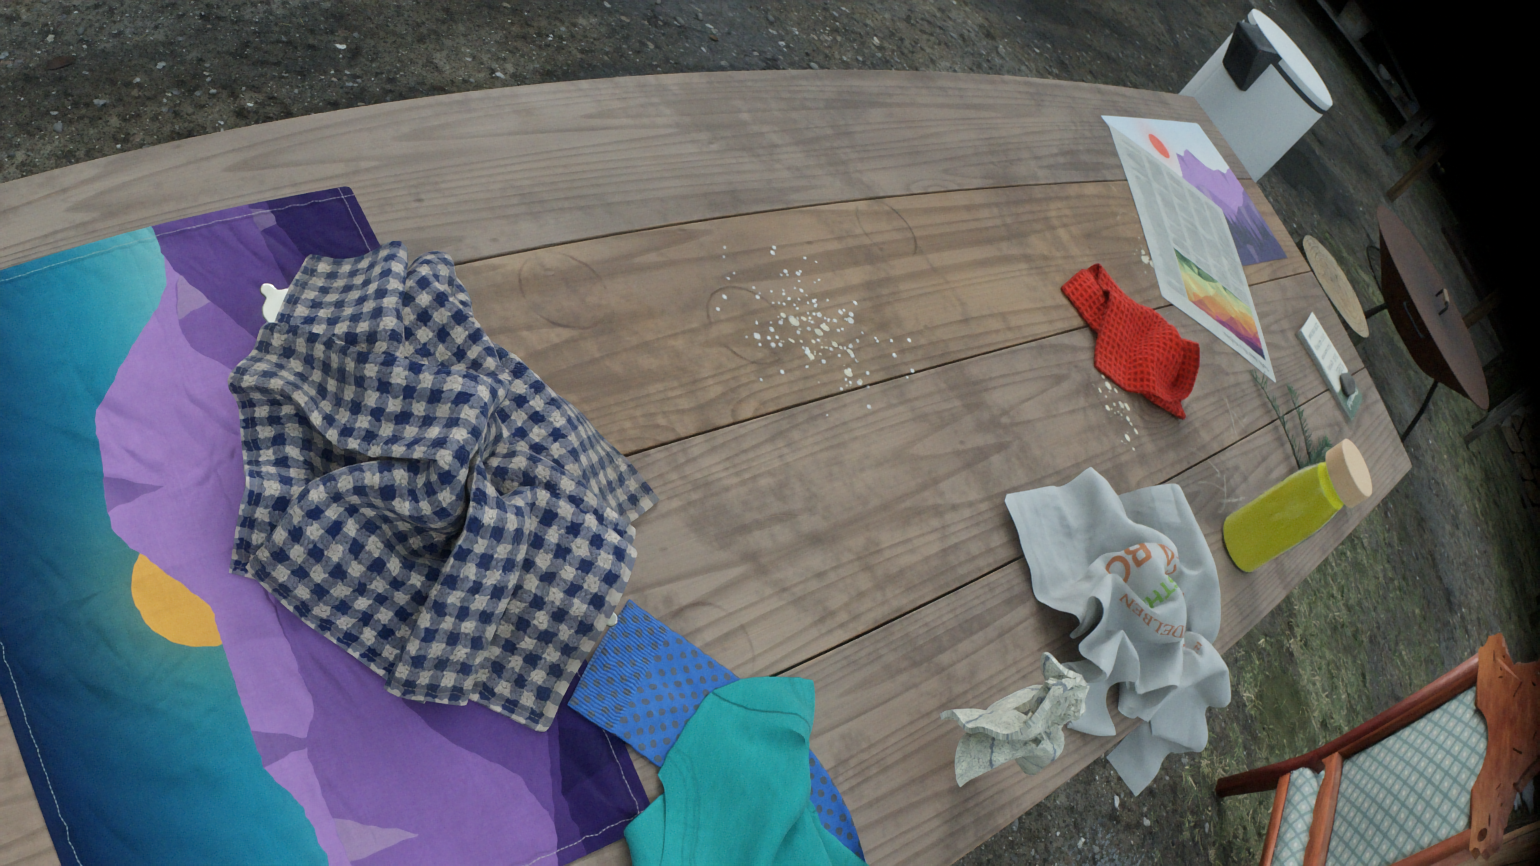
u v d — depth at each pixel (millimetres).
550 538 660
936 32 2322
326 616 665
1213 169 1141
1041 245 943
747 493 763
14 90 1738
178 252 754
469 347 680
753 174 880
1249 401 956
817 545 759
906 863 691
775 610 736
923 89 996
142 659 657
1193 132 1166
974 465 816
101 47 1798
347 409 651
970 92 1019
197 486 698
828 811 690
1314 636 1893
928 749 722
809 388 806
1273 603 856
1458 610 2159
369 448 635
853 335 836
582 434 712
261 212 776
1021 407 851
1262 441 938
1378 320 2592
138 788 633
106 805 627
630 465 746
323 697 666
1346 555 2031
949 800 712
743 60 2074
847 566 758
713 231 845
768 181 881
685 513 748
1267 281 1080
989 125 1002
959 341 861
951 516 793
